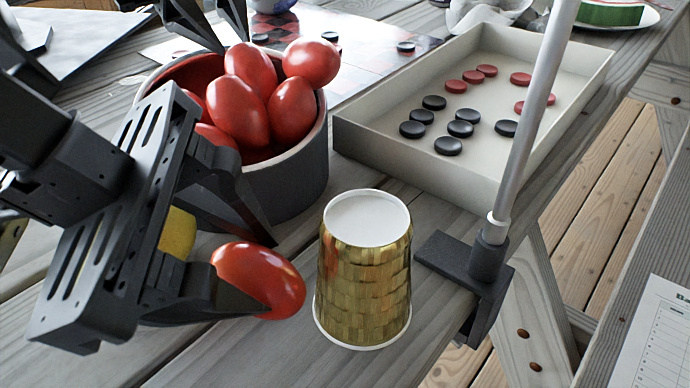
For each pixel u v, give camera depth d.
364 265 0.272
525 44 0.681
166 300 0.210
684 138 1.100
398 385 0.300
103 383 0.301
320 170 0.430
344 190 0.457
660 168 1.743
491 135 0.529
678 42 1.485
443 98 0.582
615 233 1.470
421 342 0.324
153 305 0.214
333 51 0.386
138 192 0.200
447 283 0.365
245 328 0.333
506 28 0.687
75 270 0.195
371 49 0.726
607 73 0.666
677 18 0.857
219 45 0.437
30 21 0.732
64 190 0.204
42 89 0.200
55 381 0.302
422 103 0.580
